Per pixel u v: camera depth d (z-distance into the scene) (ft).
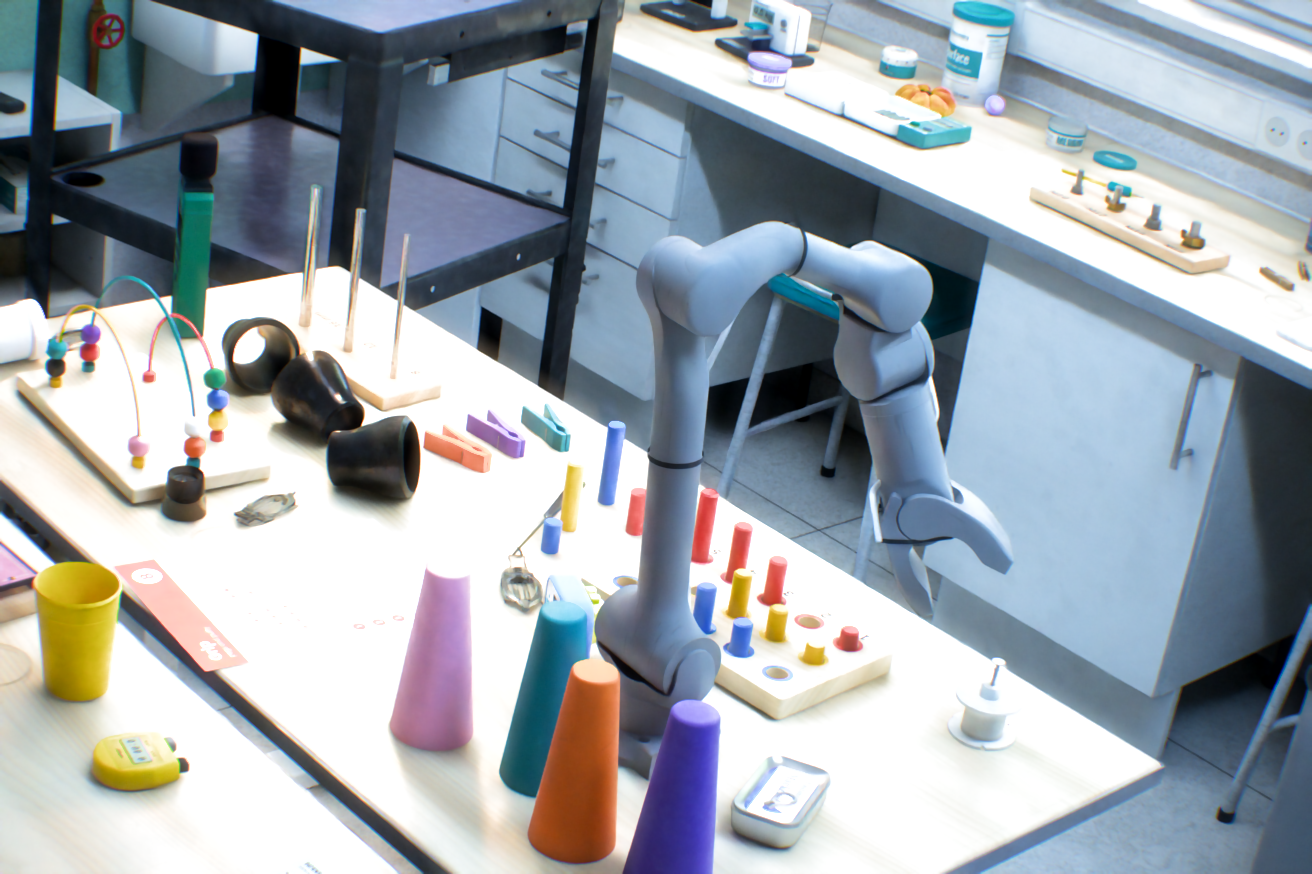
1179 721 12.418
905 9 14.214
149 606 7.317
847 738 7.180
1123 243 11.595
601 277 14.206
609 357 14.292
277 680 7.035
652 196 13.719
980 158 12.575
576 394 14.941
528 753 6.621
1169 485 11.269
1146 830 11.374
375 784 6.600
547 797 6.359
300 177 11.905
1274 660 13.153
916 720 7.332
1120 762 7.245
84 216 11.247
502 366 9.444
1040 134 13.202
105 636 6.338
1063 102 13.608
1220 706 12.625
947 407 14.785
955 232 14.357
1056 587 11.945
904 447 6.923
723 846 6.555
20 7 13.401
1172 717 11.832
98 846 5.796
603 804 6.349
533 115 14.402
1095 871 10.986
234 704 6.987
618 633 6.847
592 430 8.998
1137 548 11.493
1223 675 12.958
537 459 8.699
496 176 14.792
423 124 15.239
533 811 6.452
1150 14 12.802
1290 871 9.036
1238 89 12.487
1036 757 7.213
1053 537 11.899
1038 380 11.781
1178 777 11.878
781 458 14.841
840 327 6.895
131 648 6.703
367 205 10.216
